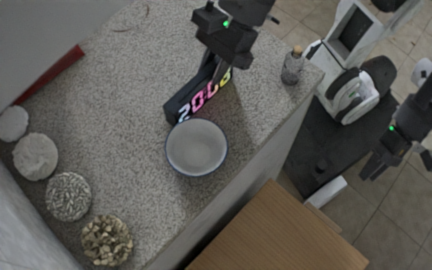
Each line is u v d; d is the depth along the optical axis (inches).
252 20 23.40
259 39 31.41
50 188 24.77
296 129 36.69
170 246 25.81
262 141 27.44
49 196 24.61
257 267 33.44
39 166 25.19
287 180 63.15
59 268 18.17
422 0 32.52
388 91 62.06
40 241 19.20
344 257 33.61
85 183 25.11
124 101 28.87
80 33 6.57
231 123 28.04
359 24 38.45
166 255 26.89
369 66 56.55
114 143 27.37
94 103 28.83
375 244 58.02
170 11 32.85
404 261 56.42
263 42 31.27
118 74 29.96
